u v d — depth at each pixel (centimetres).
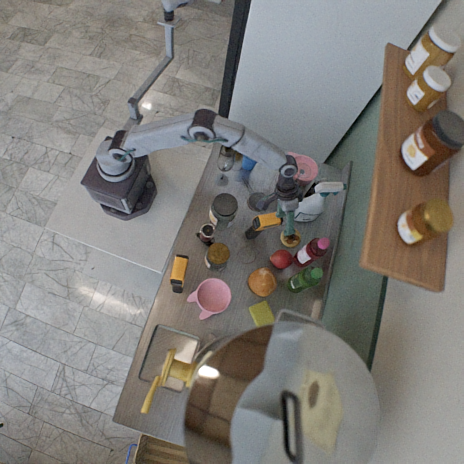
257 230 111.0
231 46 115.7
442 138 48.7
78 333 175.7
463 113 60.5
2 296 175.8
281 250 115.3
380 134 61.6
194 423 45.5
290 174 84.1
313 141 153.4
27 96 219.2
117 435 161.4
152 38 248.3
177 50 246.4
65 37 240.7
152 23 254.1
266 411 45.9
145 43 245.7
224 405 46.0
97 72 231.7
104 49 239.8
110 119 219.8
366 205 101.5
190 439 44.8
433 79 57.0
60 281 183.2
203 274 115.6
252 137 76.3
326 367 49.3
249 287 116.0
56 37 240.0
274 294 116.2
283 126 150.3
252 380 47.4
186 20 259.2
